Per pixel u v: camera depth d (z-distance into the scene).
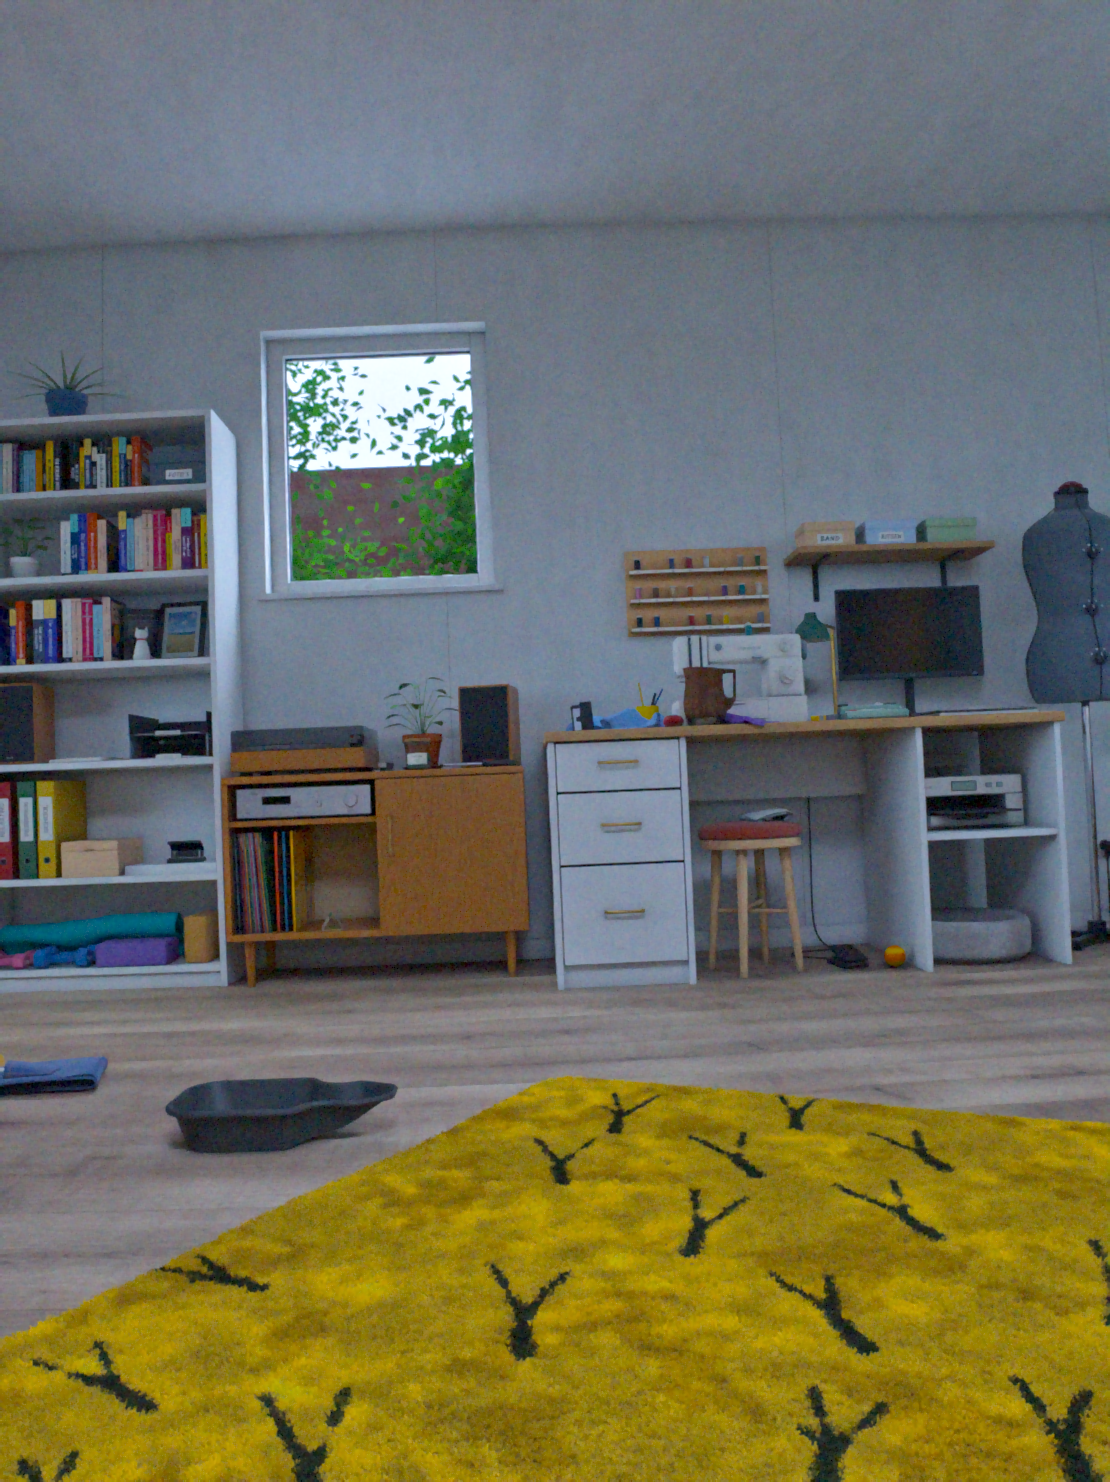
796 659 3.530
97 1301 1.289
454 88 3.185
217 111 3.232
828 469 4.000
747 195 3.859
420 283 4.008
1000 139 3.533
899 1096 2.042
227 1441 0.991
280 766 3.526
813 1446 0.946
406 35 2.939
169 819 3.899
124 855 3.663
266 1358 1.148
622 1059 2.425
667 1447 0.962
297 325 3.996
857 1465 0.917
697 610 3.962
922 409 4.013
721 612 3.963
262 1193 1.674
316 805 3.539
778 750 3.852
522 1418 1.017
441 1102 2.144
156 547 3.722
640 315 4.013
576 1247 1.410
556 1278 1.314
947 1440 0.939
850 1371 1.071
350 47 2.977
